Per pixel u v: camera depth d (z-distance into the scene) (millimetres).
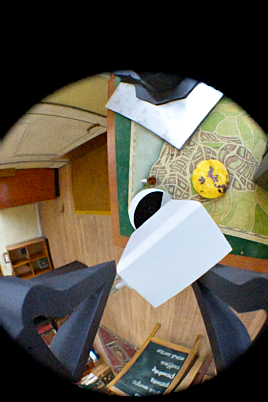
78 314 67
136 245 74
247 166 237
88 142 1156
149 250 64
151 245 63
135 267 66
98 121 785
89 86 396
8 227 2286
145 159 384
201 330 1078
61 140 1012
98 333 2441
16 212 2398
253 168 229
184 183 338
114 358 2458
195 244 61
